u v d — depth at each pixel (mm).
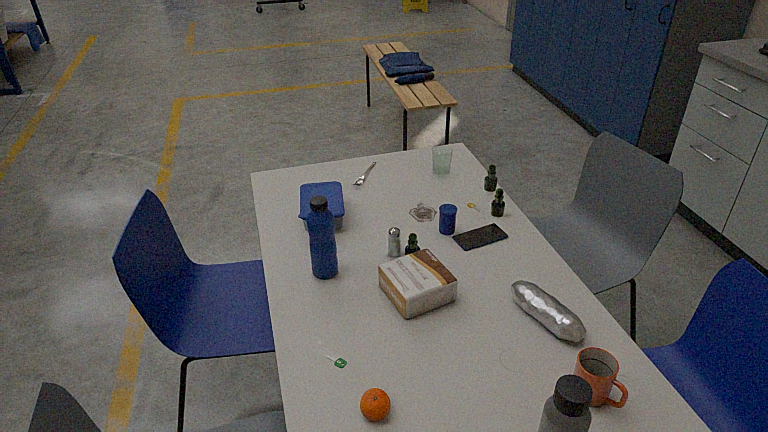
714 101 2527
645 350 1608
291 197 1781
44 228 2932
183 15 6504
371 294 1396
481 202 1740
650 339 2226
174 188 3252
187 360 1643
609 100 3445
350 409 1115
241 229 2898
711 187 2619
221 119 4051
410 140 3724
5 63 4377
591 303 1357
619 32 3255
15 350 2227
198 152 3625
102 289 2524
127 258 1510
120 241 1498
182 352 1619
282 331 1295
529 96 4325
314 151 3613
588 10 3524
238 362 2159
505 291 1398
